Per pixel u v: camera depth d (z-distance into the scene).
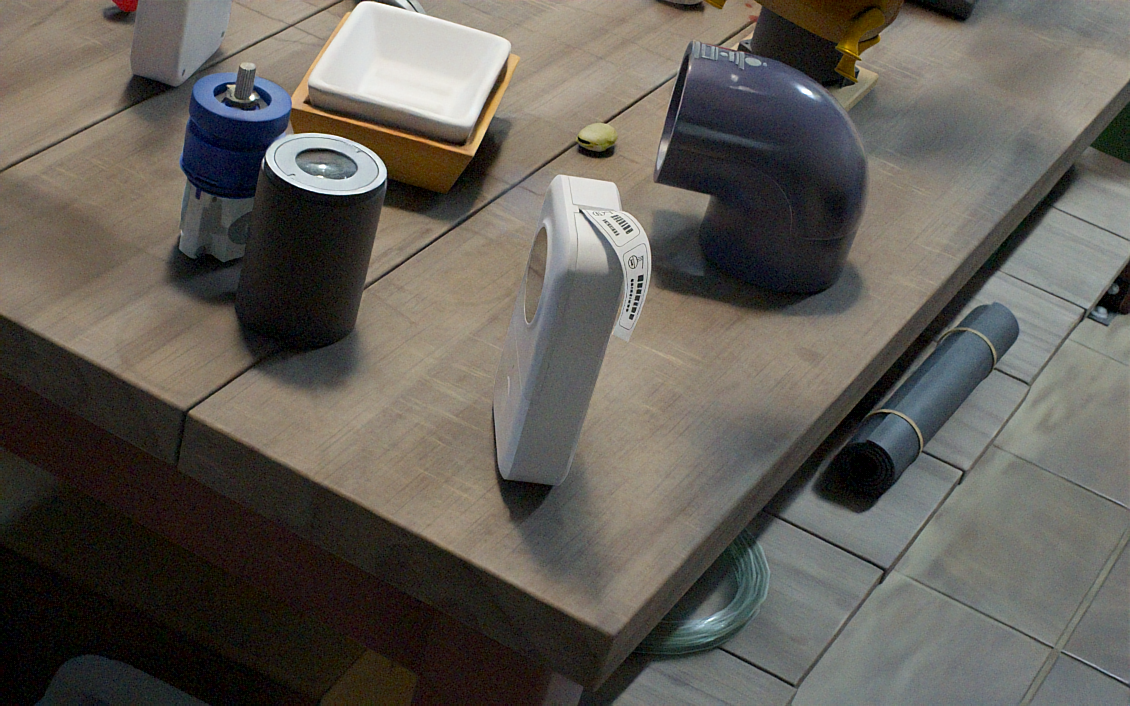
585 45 1.345
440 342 1.050
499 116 1.247
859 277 1.185
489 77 1.174
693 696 1.708
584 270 0.899
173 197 1.105
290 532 1.037
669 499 0.988
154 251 1.062
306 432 0.971
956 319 2.261
